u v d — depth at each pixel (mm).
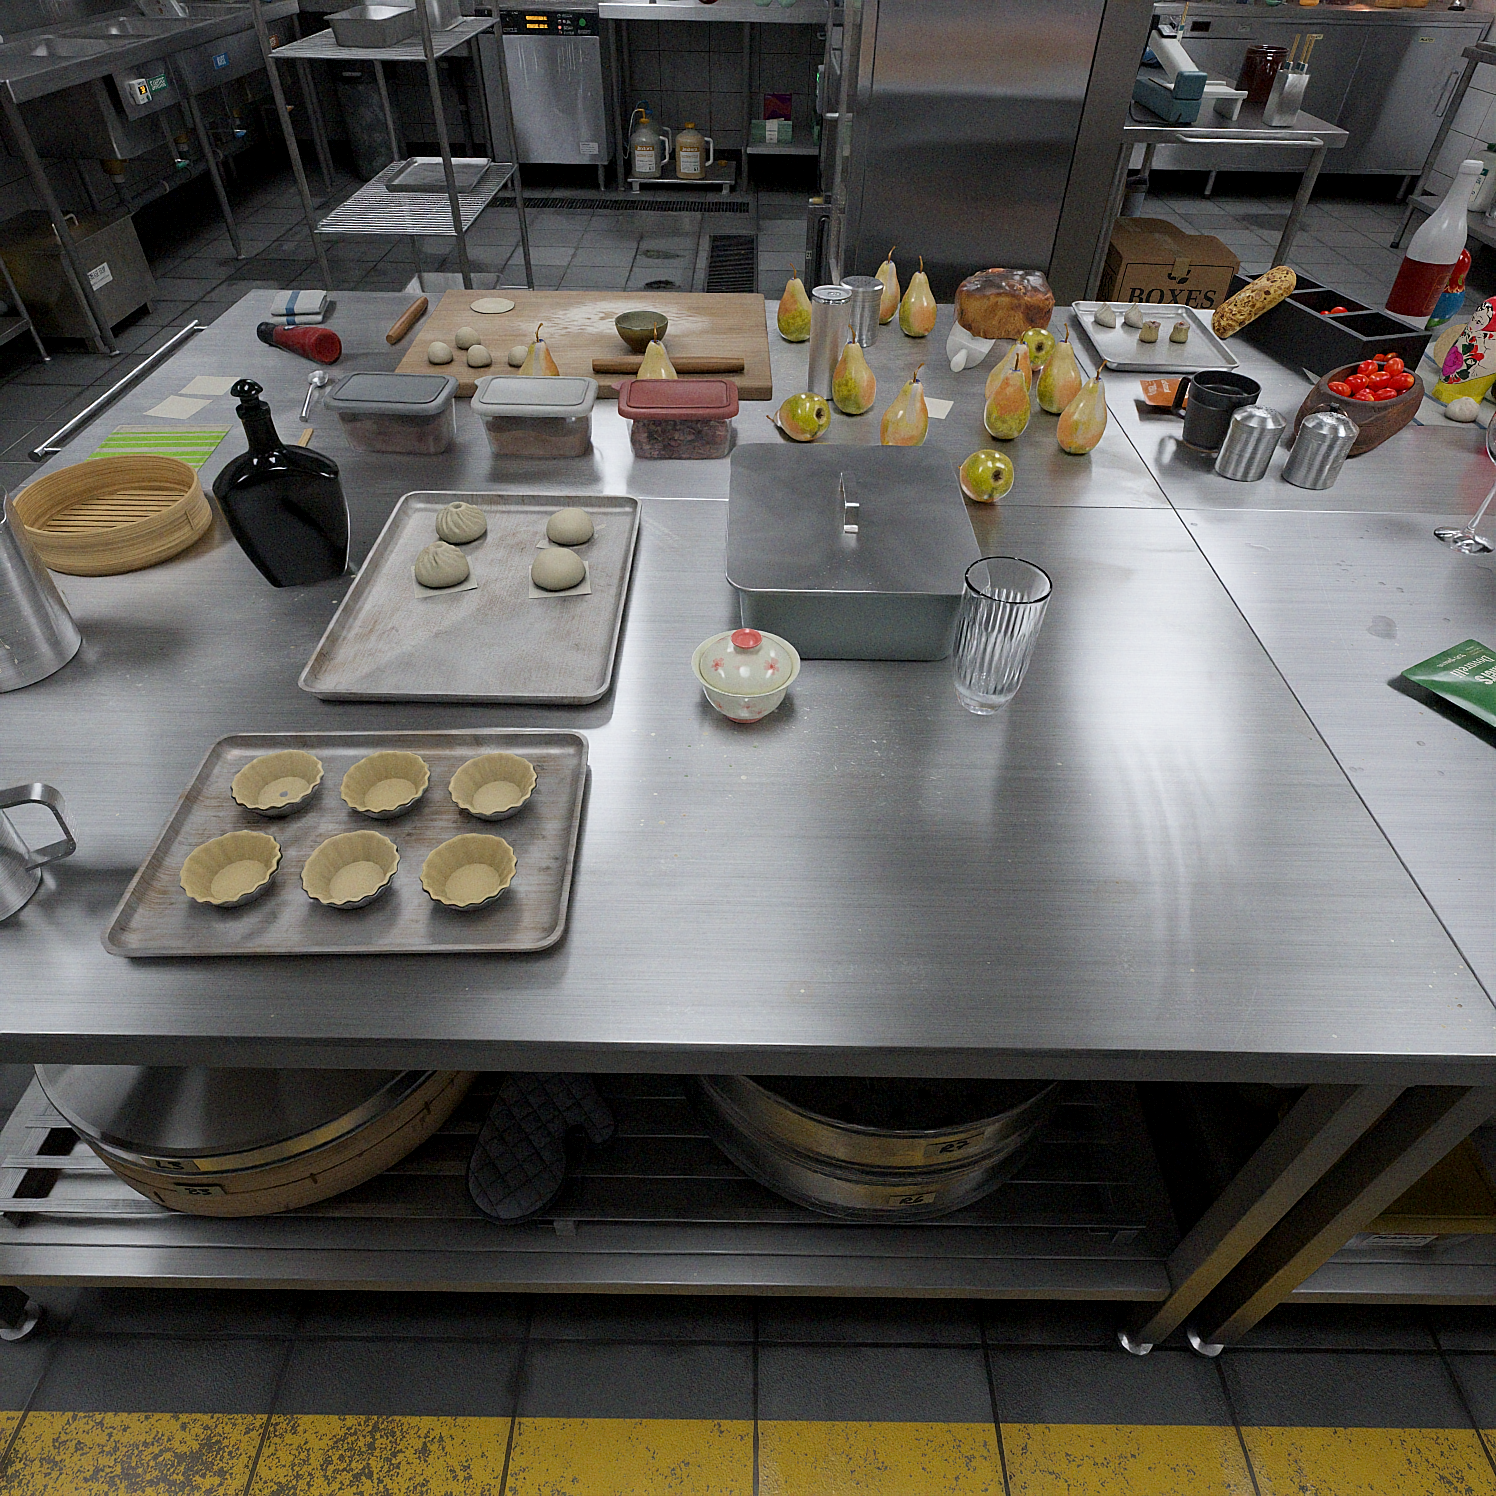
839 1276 1114
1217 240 3316
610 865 813
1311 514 1284
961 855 828
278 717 944
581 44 5101
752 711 913
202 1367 1224
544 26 5050
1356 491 1335
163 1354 1234
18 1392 1201
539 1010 709
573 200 5478
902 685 999
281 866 801
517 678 990
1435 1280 1123
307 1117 1031
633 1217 1120
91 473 1217
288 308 1724
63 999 709
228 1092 1031
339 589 1111
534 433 1337
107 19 4328
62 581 1112
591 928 764
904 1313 1285
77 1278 1103
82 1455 1155
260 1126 1020
